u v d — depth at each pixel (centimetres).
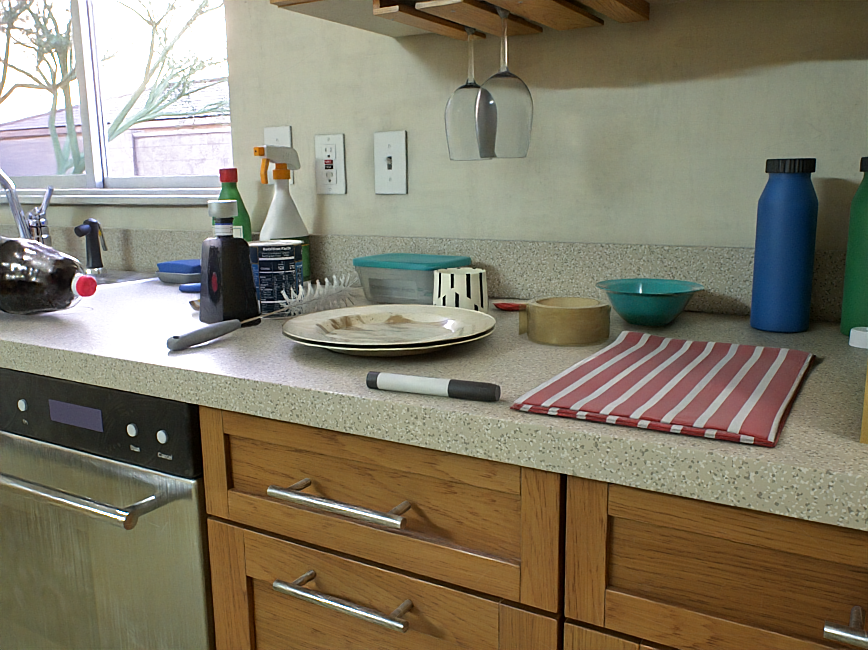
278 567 90.1
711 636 64.9
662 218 121.1
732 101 113.2
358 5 113.5
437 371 85.2
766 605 63.0
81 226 173.5
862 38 103.8
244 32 157.1
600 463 64.1
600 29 121.1
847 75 105.4
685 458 60.4
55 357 100.3
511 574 74.0
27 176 210.9
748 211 114.6
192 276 157.2
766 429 62.5
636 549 67.9
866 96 104.7
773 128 111.1
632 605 68.1
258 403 83.0
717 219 117.0
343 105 147.9
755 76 111.2
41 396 106.8
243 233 155.0
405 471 79.3
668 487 61.5
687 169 118.0
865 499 54.4
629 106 120.8
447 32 122.6
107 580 106.9
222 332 102.2
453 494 76.8
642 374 80.4
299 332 94.6
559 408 69.1
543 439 66.4
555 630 72.5
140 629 104.9
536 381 80.5
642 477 62.5
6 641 123.9
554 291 130.2
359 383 80.7
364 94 145.1
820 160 108.8
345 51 145.6
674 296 105.1
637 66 119.2
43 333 109.8
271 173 159.0
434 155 139.7
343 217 152.3
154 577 101.4
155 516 99.1
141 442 97.4
